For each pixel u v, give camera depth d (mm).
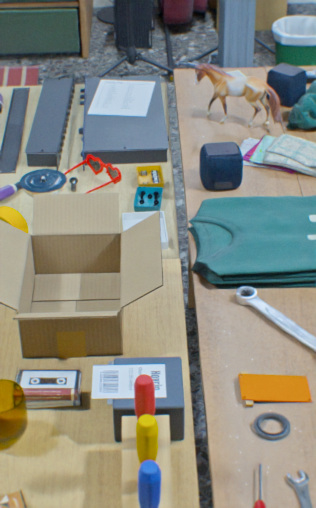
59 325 1600
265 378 1549
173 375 1489
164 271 1852
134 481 1315
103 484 1402
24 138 2375
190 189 2074
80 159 2279
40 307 1757
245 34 4058
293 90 2370
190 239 1909
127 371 1497
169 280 1827
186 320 2932
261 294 1752
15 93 2592
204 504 2327
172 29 4976
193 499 1376
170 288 1805
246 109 2402
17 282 1645
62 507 1367
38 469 1429
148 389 1301
